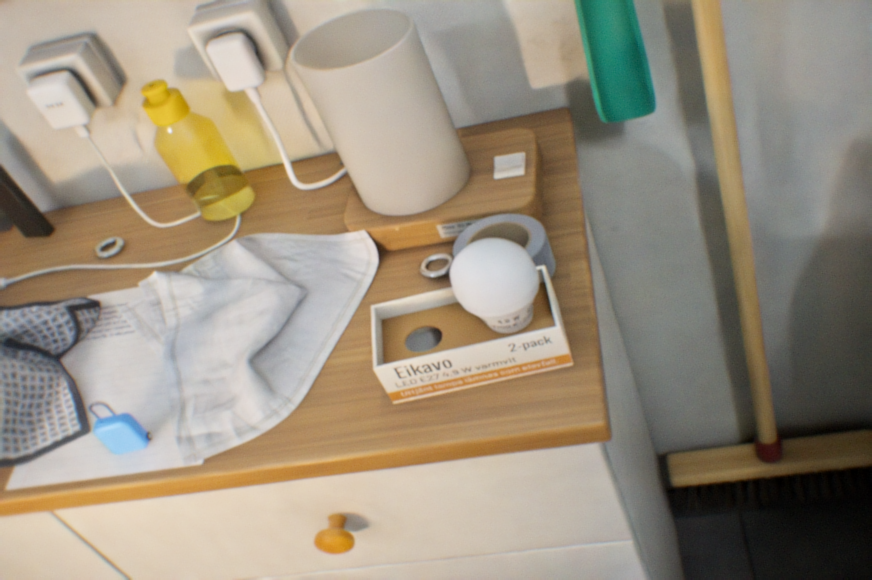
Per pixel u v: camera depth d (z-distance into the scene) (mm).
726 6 898
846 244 1114
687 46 931
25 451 817
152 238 1011
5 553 897
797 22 908
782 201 1069
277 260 923
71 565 910
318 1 908
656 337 1244
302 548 871
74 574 923
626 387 1118
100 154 971
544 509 808
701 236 1112
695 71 951
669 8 902
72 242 1048
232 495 808
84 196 1099
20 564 912
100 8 922
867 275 1149
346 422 750
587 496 791
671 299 1191
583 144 1021
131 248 1008
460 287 691
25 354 897
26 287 1008
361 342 811
